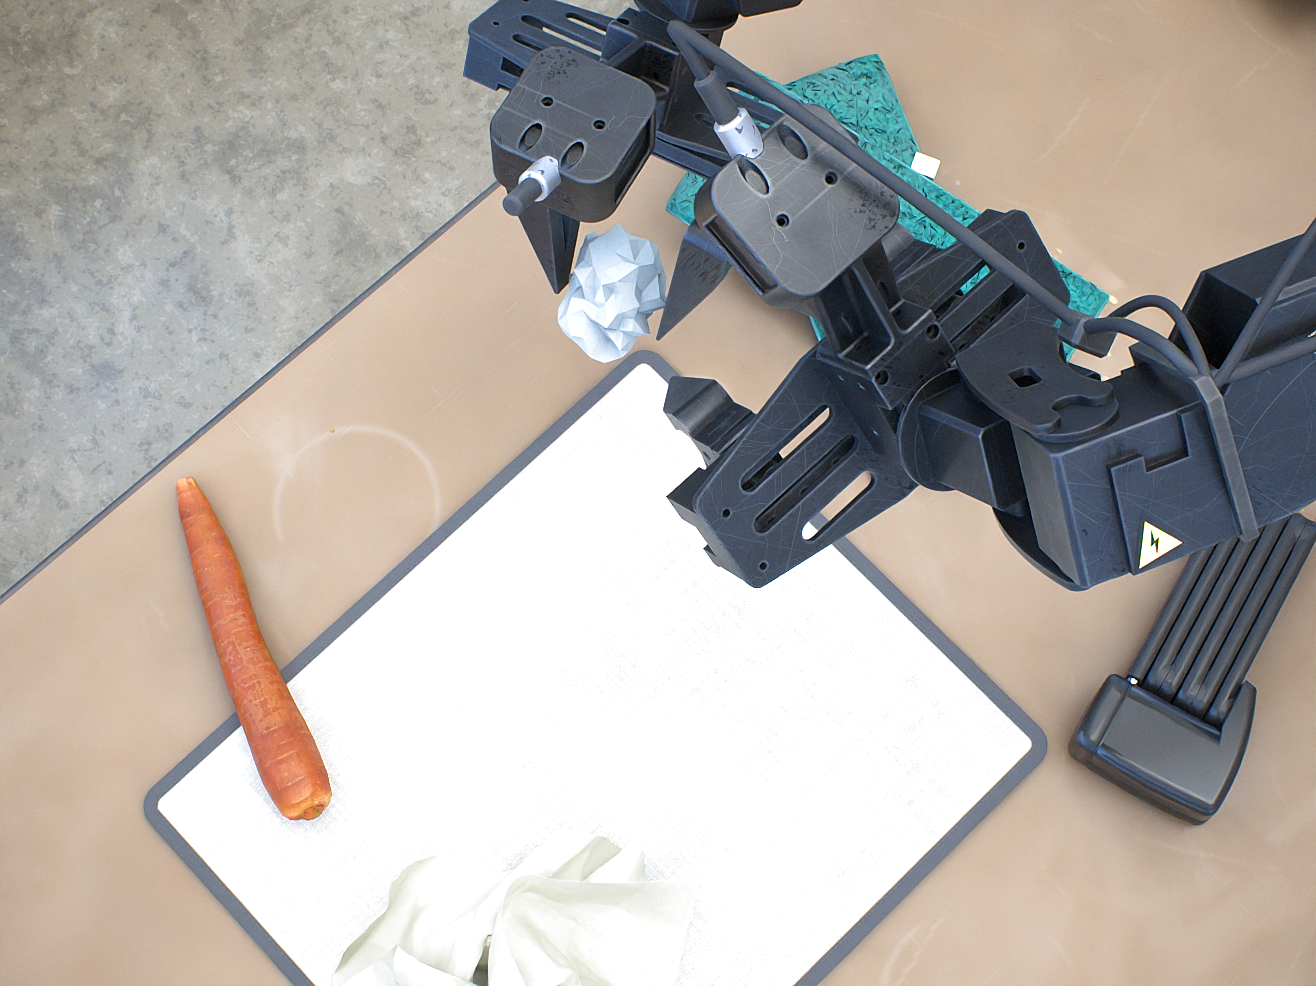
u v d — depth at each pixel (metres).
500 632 0.997
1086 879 0.964
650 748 0.981
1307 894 0.961
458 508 1.017
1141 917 0.959
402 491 1.020
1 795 0.983
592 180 0.725
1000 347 0.666
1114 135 1.065
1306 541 0.985
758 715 0.985
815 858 0.966
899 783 0.975
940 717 0.983
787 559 0.713
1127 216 1.053
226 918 0.966
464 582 1.004
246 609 0.987
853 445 0.717
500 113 0.736
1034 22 1.083
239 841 0.973
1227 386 0.607
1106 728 0.952
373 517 1.017
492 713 0.987
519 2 0.844
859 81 1.050
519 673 0.992
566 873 0.950
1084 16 1.083
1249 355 0.604
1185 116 1.067
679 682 0.989
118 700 0.995
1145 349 0.632
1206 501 0.618
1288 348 0.600
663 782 0.977
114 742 0.989
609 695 0.988
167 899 0.969
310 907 0.964
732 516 0.699
